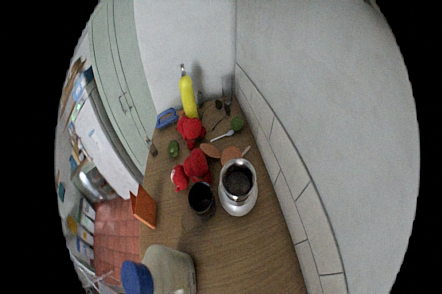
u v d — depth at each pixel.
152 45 0.413
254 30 0.346
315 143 0.217
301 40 0.174
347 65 0.096
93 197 0.874
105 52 0.262
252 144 0.567
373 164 0.083
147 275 0.108
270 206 0.414
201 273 0.292
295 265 0.298
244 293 0.264
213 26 0.486
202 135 0.562
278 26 0.223
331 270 0.154
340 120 0.142
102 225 0.869
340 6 0.051
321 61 0.147
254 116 0.525
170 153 0.483
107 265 0.569
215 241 0.350
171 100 0.688
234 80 0.755
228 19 0.479
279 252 0.328
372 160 0.084
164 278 0.145
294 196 0.312
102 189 0.985
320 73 0.159
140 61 0.526
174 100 0.697
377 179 0.074
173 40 0.456
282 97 0.305
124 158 0.895
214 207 0.353
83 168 0.509
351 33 0.062
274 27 0.239
